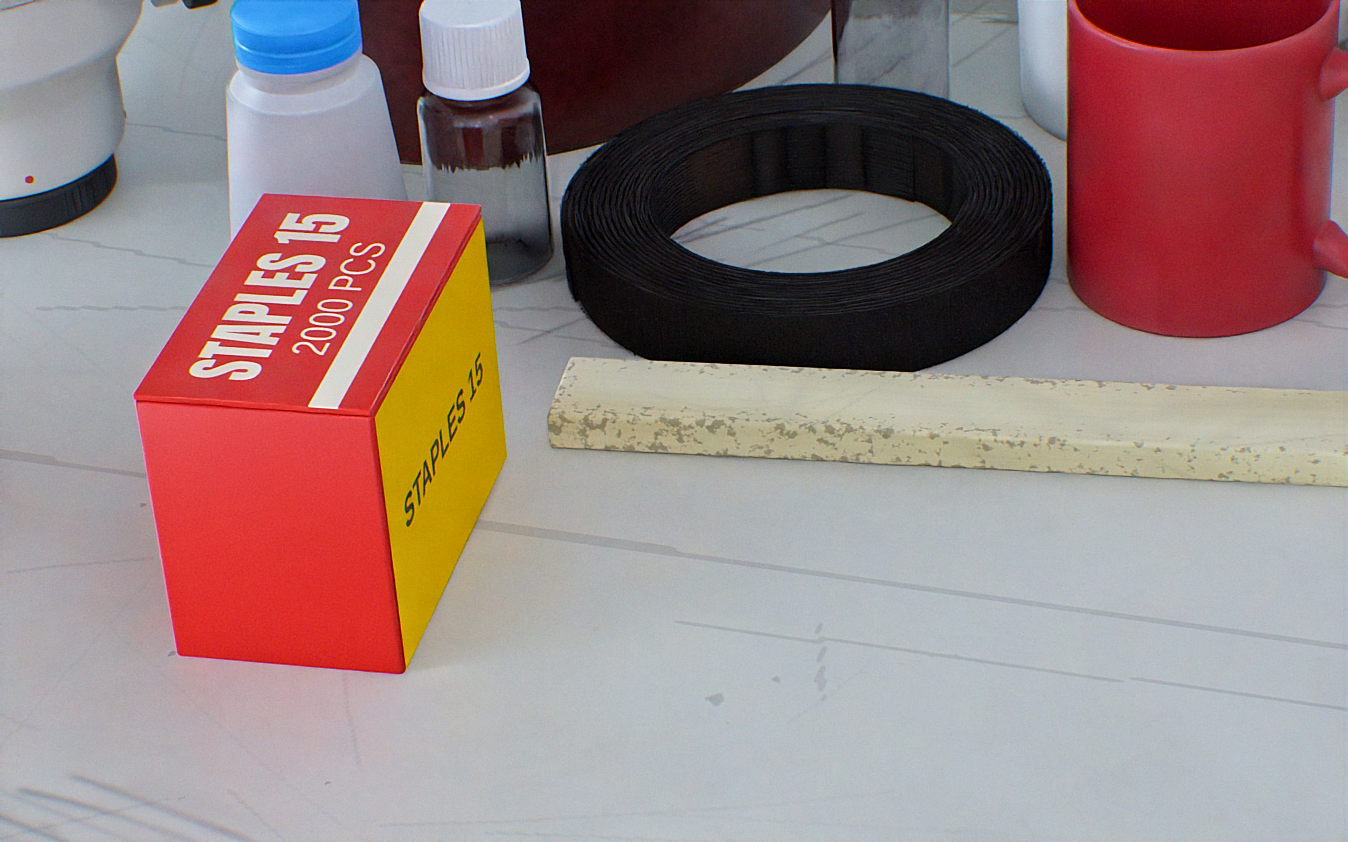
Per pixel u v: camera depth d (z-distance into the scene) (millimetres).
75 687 966
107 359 1113
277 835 907
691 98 1228
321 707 952
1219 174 1054
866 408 1041
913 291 1070
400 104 1197
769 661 958
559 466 1046
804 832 896
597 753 928
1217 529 999
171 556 957
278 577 953
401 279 973
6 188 1167
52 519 1037
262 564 952
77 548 1024
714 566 998
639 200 1127
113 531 1030
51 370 1109
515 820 907
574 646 969
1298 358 1073
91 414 1086
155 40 1304
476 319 1008
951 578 986
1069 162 1092
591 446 1051
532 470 1045
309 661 967
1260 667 943
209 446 934
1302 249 1081
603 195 1132
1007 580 984
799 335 1064
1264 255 1072
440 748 934
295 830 908
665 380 1060
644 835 899
